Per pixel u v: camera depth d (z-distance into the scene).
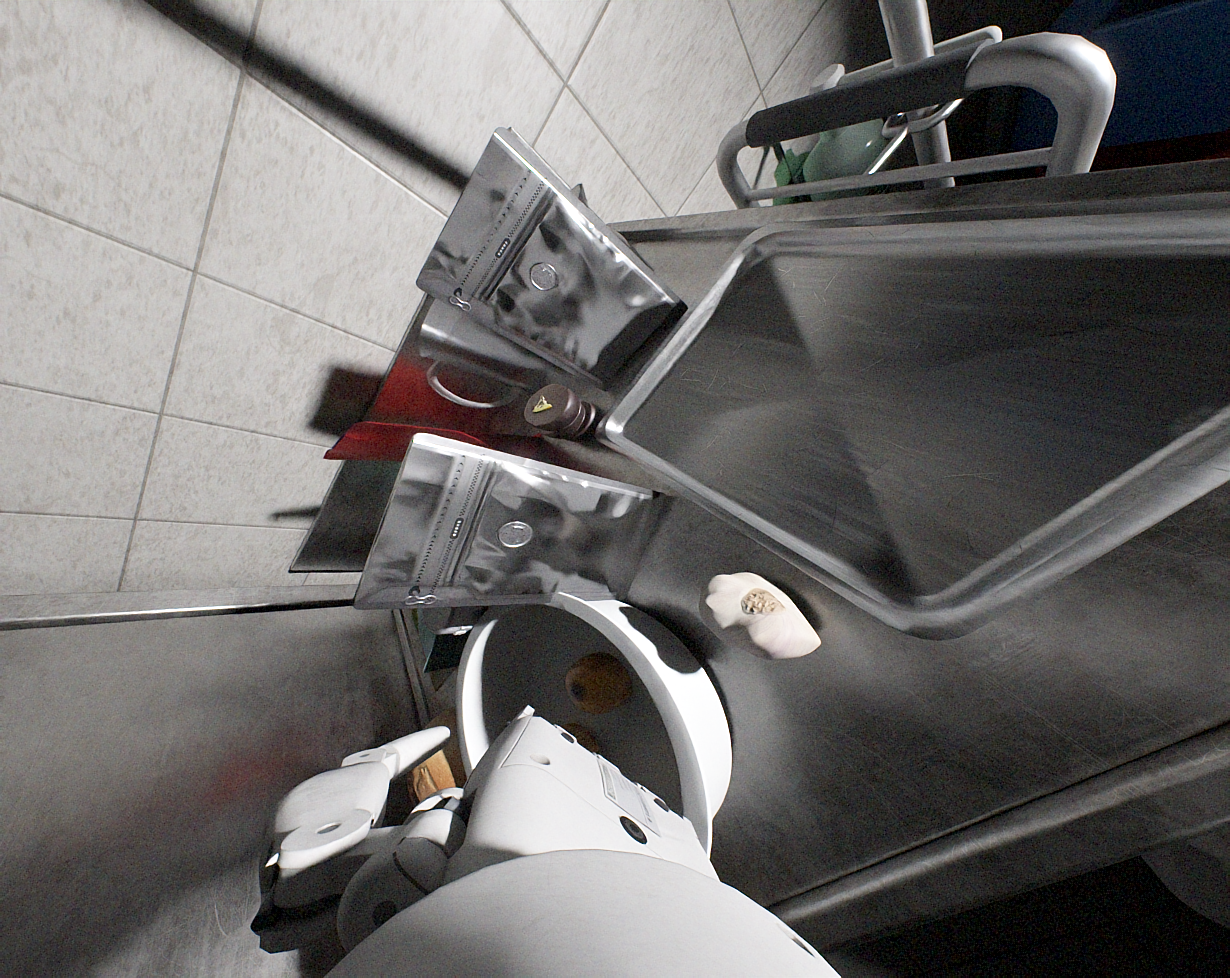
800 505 0.235
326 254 0.366
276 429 0.454
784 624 0.187
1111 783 0.135
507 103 0.353
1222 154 0.471
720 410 0.291
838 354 0.241
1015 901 0.651
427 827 0.073
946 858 0.154
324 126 0.311
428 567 0.201
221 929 0.286
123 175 0.281
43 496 0.392
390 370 0.455
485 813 0.074
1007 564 0.165
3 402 0.332
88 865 0.285
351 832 0.072
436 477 0.190
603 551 0.269
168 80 0.263
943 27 0.502
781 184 0.550
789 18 0.413
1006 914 0.655
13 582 0.433
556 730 0.126
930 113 0.313
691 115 0.433
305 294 0.379
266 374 0.411
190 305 0.346
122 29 0.244
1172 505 0.133
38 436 0.358
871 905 0.165
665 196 0.482
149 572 0.502
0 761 0.311
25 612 0.406
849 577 0.197
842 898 0.172
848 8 0.433
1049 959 0.616
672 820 0.109
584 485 0.250
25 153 0.257
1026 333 0.183
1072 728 0.147
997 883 0.143
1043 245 0.182
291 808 0.084
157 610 0.470
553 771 0.091
